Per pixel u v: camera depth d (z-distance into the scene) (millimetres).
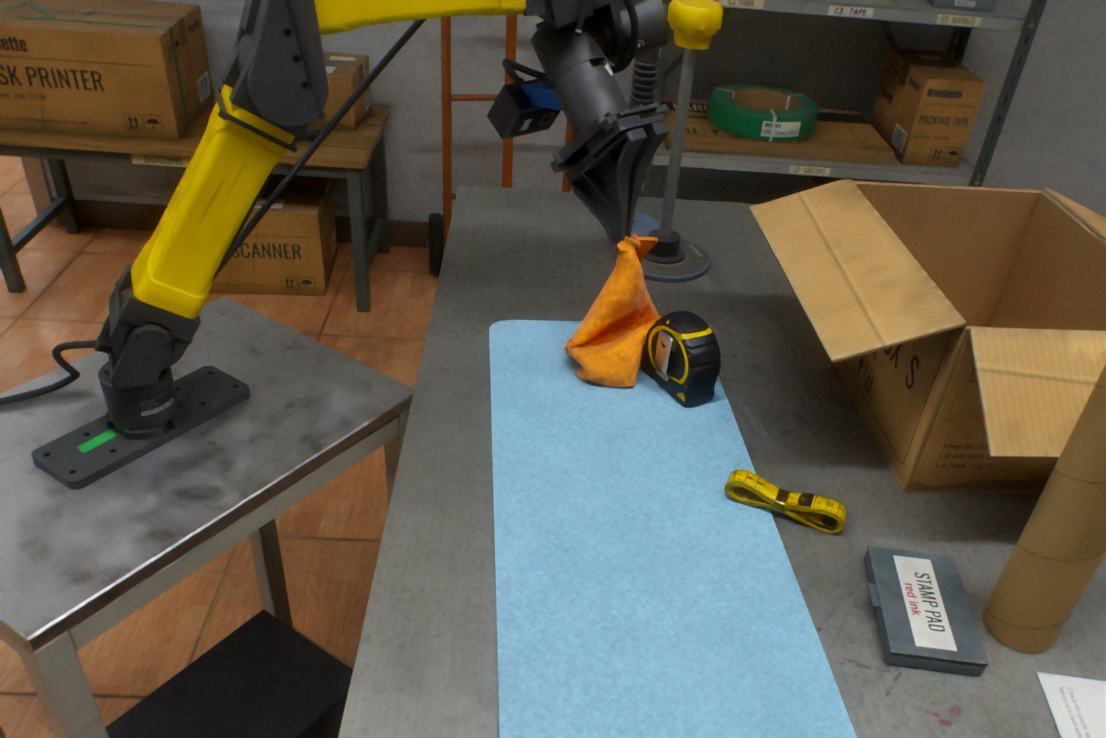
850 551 752
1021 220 1000
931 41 2674
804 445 865
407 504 754
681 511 769
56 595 727
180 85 2364
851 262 830
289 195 2628
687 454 833
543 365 932
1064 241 941
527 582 690
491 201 1259
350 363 1025
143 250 821
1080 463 591
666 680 627
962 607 691
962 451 797
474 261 1112
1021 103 2790
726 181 2909
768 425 886
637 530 746
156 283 798
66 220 2851
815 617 690
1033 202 988
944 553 760
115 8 2387
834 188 946
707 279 1125
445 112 2460
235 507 826
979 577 740
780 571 722
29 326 2443
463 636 648
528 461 806
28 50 2221
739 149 2435
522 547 719
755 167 2442
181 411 900
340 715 1236
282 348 1038
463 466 799
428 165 2848
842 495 810
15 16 2254
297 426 926
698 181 2906
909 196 971
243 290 2663
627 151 825
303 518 1942
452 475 788
